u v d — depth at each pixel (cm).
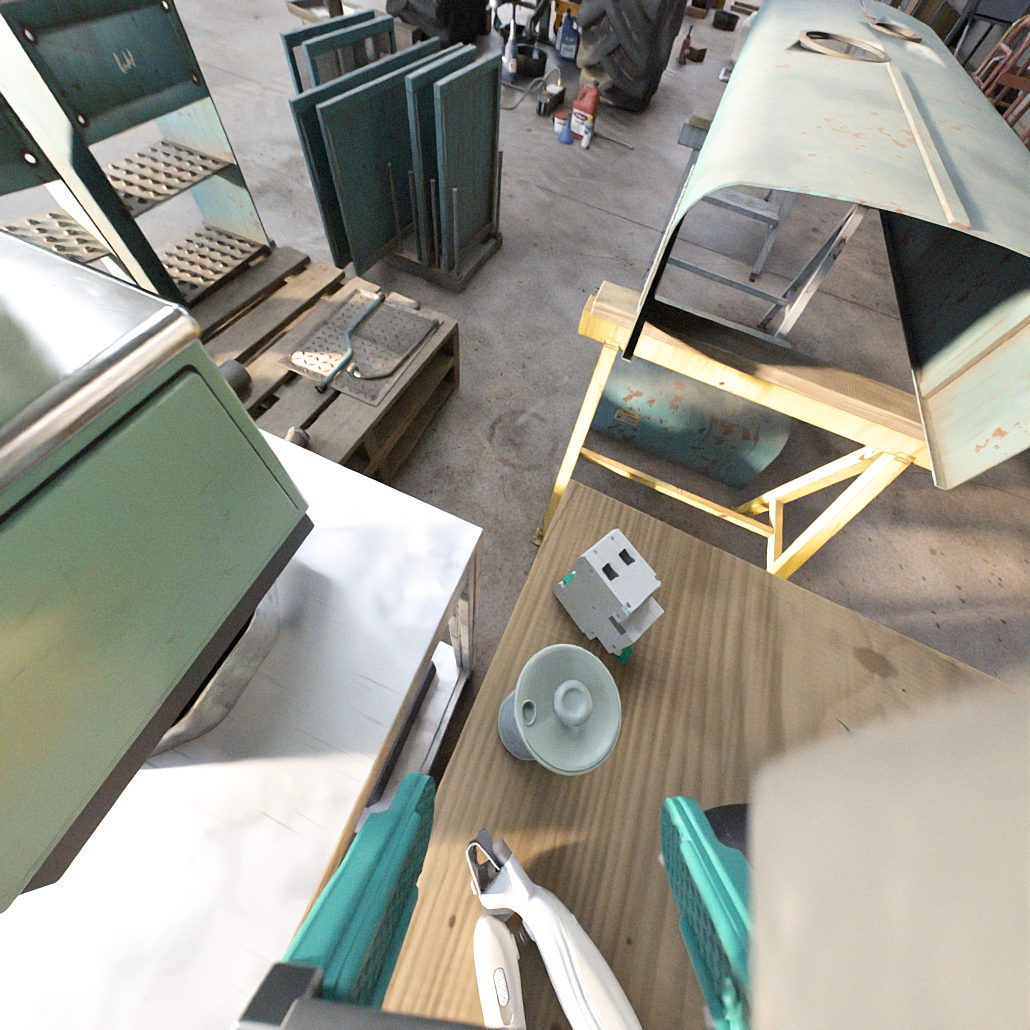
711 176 53.0
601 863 25.3
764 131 57.4
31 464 13.6
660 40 302.0
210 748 29.0
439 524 39.9
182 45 100.3
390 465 137.9
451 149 157.2
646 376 137.3
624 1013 20.7
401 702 31.8
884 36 96.2
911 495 162.0
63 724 17.7
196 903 25.1
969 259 80.5
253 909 25.2
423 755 86.8
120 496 16.7
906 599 137.7
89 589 16.8
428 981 21.9
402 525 39.4
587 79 327.9
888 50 88.1
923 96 71.2
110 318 15.7
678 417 138.6
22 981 22.7
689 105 374.8
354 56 160.4
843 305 228.9
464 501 136.8
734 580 36.3
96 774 20.2
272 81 292.2
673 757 28.7
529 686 16.6
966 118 68.7
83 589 16.6
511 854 23.5
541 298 199.1
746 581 36.3
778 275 237.9
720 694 31.2
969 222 43.4
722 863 10.6
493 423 155.4
